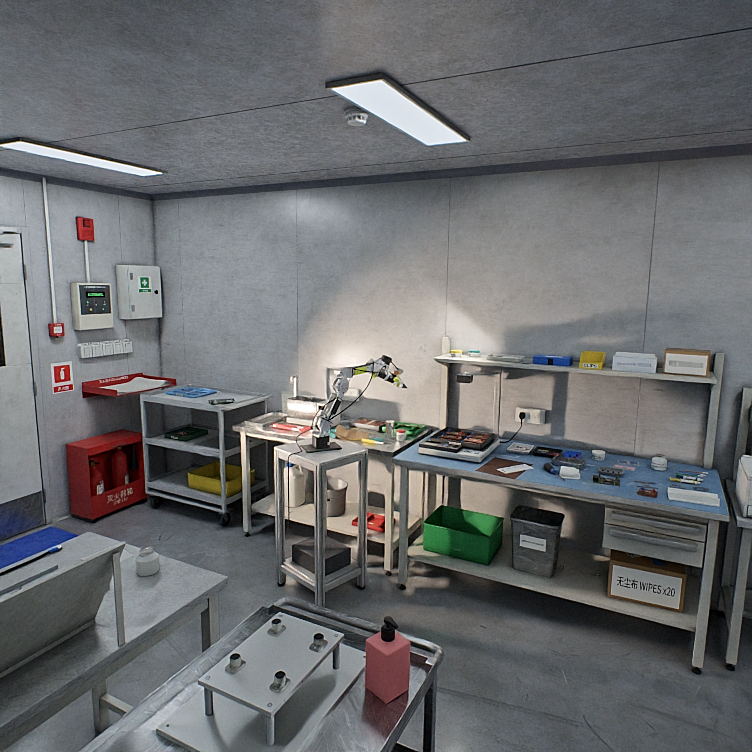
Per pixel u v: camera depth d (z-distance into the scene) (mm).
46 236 3859
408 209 3601
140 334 4626
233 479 4088
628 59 1720
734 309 2862
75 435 4183
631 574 2767
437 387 3676
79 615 1494
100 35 1598
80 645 1479
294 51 1692
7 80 1972
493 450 3254
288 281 4107
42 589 1285
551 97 2079
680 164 2884
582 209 3127
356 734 1199
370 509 3877
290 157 3143
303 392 4180
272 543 3787
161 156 3159
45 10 1453
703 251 2890
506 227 3332
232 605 3059
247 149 2964
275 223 4090
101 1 1402
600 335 3173
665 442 3094
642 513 2585
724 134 2555
